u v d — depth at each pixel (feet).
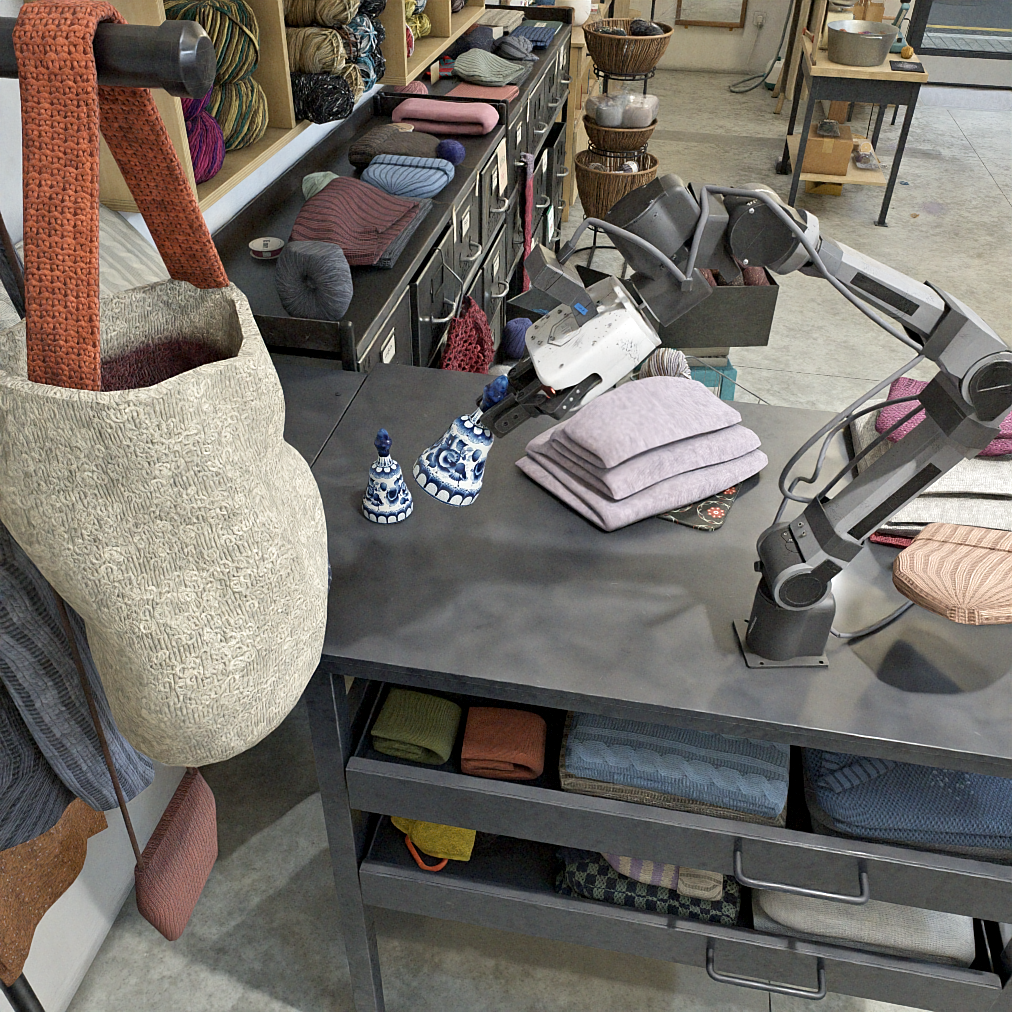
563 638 3.736
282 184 7.283
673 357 9.771
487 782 4.003
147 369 2.042
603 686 3.542
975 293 14.177
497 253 9.286
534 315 9.604
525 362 2.965
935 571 3.439
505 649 3.684
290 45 5.744
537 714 4.527
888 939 4.258
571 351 2.763
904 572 3.474
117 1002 5.802
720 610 3.878
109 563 1.690
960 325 2.801
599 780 4.049
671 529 4.293
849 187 17.829
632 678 3.576
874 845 3.796
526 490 4.510
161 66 1.426
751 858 3.890
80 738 2.348
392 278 6.232
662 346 10.526
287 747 7.345
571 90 14.924
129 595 1.738
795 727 3.413
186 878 2.861
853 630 3.800
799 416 5.081
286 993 5.863
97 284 1.515
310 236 6.089
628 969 6.018
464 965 6.020
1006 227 16.338
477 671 3.590
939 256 15.274
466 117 8.589
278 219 7.023
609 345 2.716
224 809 6.896
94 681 2.345
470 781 4.006
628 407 4.392
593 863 4.622
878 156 19.356
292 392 5.188
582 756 4.031
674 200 2.589
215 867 6.529
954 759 3.366
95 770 2.446
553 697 3.560
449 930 6.201
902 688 3.559
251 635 1.950
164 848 2.738
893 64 15.193
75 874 3.027
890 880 3.809
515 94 9.736
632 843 3.979
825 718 3.438
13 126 4.348
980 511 4.077
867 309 2.742
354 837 4.424
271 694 2.110
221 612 1.868
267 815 6.862
